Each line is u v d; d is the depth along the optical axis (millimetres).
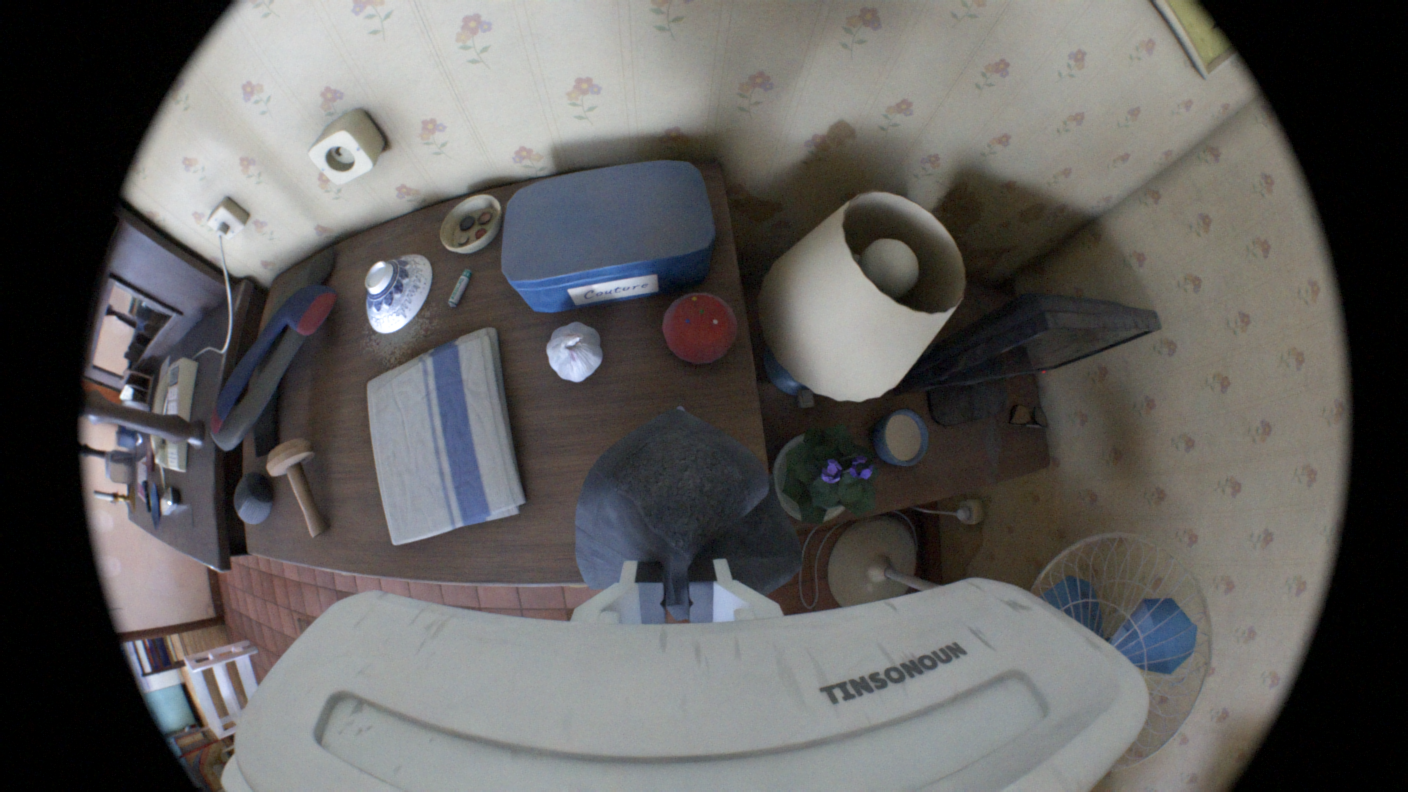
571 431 314
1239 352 159
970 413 596
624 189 293
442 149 270
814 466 464
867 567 1108
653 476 129
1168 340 314
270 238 230
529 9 153
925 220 294
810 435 488
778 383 573
